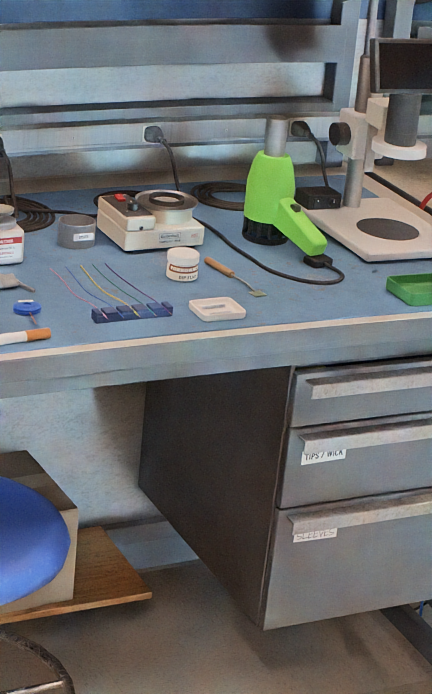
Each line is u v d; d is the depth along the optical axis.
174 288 2.429
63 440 3.209
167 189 2.836
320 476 2.548
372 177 3.036
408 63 2.497
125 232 2.519
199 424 2.774
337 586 2.692
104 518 3.353
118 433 3.250
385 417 2.537
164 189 2.835
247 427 2.605
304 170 3.003
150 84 2.850
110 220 2.565
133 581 3.113
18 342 2.225
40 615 3.014
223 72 2.889
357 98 2.649
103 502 3.330
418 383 2.486
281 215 2.575
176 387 2.836
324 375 2.441
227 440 2.682
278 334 2.326
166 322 2.315
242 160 3.009
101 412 3.207
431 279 2.516
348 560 2.670
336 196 2.729
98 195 2.764
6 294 2.371
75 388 2.301
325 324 2.357
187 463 2.848
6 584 2.296
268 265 2.540
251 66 2.903
